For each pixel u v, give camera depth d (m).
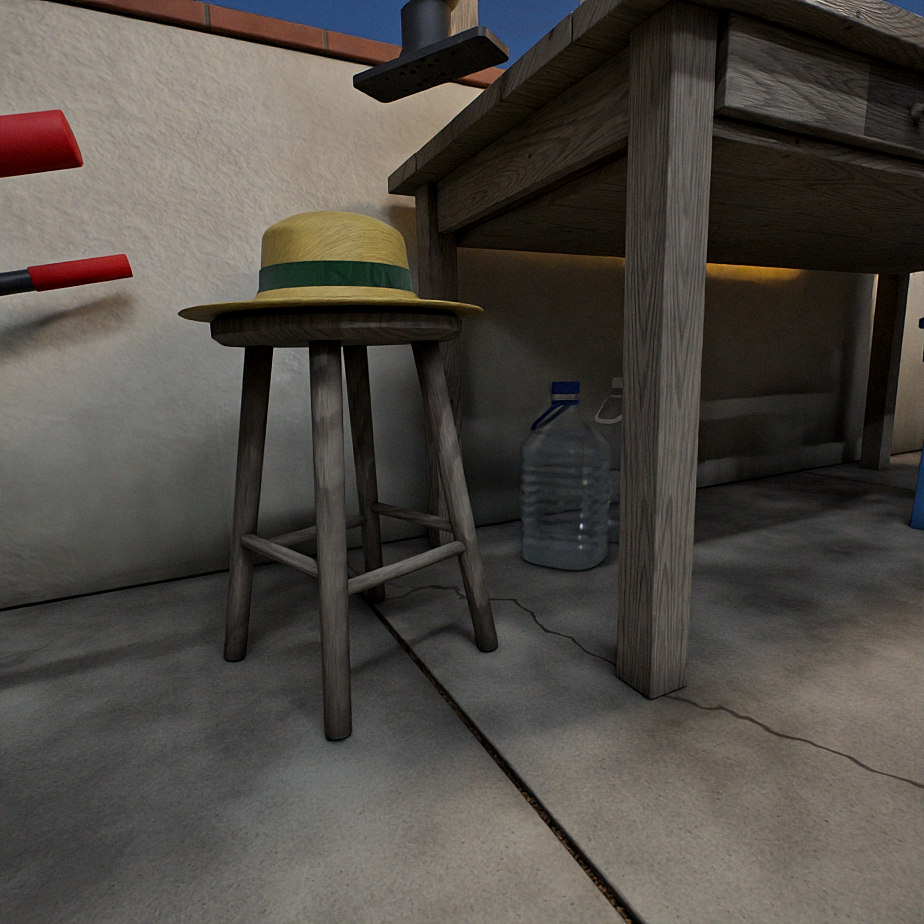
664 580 0.628
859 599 0.894
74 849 0.471
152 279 0.980
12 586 0.956
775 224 0.987
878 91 0.650
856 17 0.572
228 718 0.640
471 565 0.741
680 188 0.556
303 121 1.048
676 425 0.601
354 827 0.484
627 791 0.515
